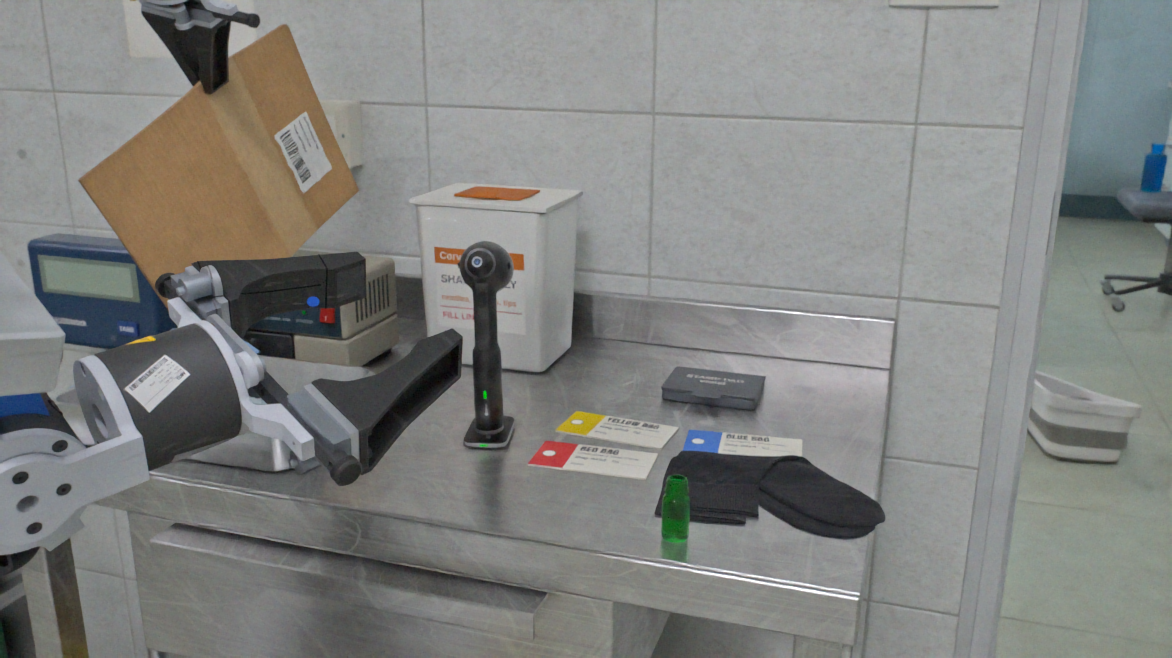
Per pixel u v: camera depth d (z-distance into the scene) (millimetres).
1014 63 1072
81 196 1509
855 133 1142
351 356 1133
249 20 904
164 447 433
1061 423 2877
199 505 894
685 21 1166
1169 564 2367
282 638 916
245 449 896
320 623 896
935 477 1223
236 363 448
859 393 1107
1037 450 2990
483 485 882
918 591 1271
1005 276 1132
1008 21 1063
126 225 953
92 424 451
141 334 1425
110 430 428
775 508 839
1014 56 1070
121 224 949
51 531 408
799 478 887
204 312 496
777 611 745
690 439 976
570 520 822
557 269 1153
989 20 1068
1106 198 6475
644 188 1236
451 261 1144
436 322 1175
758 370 1176
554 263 1141
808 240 1191
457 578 830
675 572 763
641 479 895
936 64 1096
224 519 889
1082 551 2422
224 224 1046
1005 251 1127
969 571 1240
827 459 940
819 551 777
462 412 1043
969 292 1151
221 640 940
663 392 1079
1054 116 1072
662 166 1222
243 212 1064
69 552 1053
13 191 1547
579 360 1205
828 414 1047
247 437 890
